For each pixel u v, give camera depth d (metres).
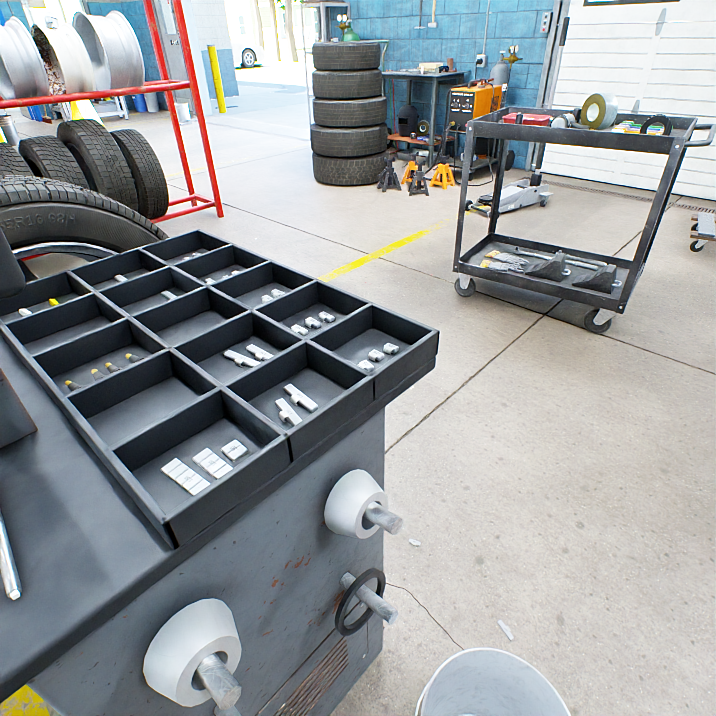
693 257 2.956
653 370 2.018
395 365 0.564
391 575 1.294
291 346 0.593
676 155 1.713
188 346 0.613
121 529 0.426
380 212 3.826
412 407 1.862
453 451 1.664
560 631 1.164
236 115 8.431
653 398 1.869
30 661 0.340
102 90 2.940
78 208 0.839
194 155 5.778
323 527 0.672
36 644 0.347
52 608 0.368
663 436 1.698
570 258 2.568
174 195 4.376
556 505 1.468
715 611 1.194
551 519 1.427
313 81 4.154
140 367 0.573
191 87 3.283
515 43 4.377
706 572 1.279
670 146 1.712
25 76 2.620
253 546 0.561
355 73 3.972
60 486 0.468
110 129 7.528
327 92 4.079
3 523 0.426
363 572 0.776
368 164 4.361
